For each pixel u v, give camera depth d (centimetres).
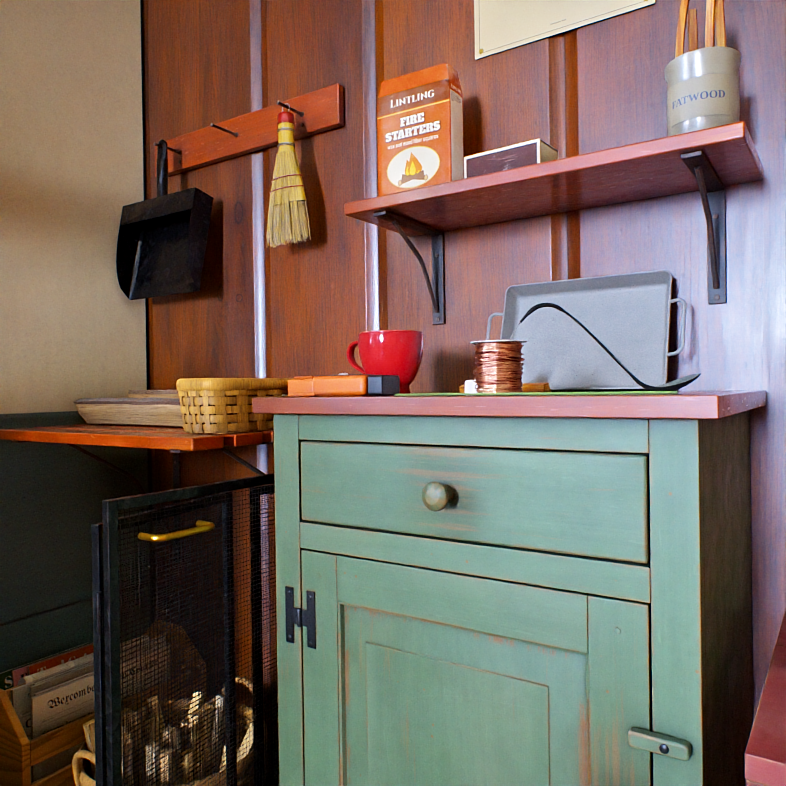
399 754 82.3
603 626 68.2
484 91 117.9
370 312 132.6
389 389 90.5
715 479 70.5
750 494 95.0
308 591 89.7
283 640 92.6
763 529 94.9
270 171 146.5
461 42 120.3
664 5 101.3
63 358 153.0
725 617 75.3
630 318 102.9
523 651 73.9
